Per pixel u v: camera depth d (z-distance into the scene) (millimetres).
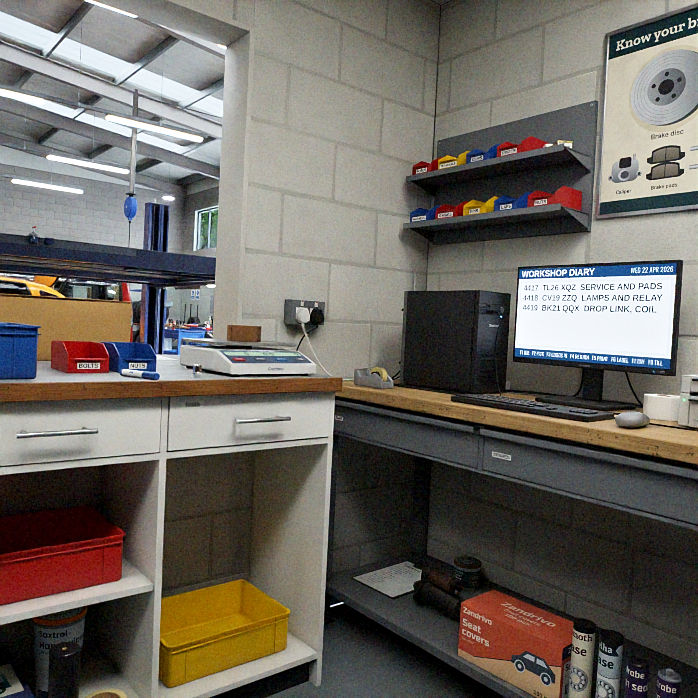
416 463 2674
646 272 1811
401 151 2601
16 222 18133
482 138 2487
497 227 2423
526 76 2357
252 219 2178
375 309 2559
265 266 2222
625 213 2040
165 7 1975
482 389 2136
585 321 1956
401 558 2616
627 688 1463
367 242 2513
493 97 2475
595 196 2134
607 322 1900
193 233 20818
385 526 2663
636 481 1431
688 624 1874
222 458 2157
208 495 2131
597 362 1923
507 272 2410
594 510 2116
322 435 1887
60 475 1824
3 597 1422
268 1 2169
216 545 2160
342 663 2075
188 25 2092
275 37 2195
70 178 18995
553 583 2229
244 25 2102
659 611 1941
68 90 14389
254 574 2220
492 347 2157
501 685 1707
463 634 1837
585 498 1528
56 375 1532
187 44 11487
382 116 2528
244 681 1765
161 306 6953
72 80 12715
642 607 1982
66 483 1836
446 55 2668
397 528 2709
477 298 2106
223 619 2103
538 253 2304
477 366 2113
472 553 2515
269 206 2218
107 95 13169
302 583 1996
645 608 1975
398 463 2691
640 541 1993
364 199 2490
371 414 2136
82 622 1642
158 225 6796
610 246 2090
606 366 1901
